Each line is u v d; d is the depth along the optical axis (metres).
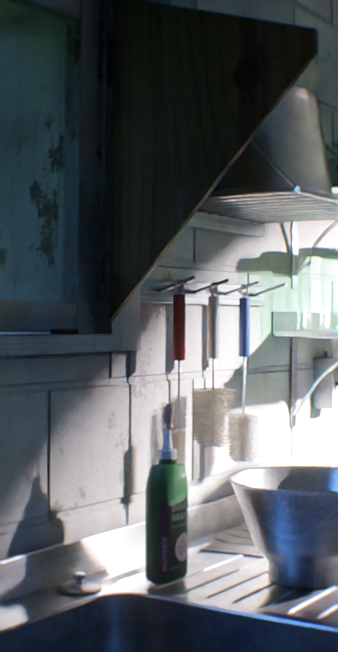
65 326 1.523
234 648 1.352
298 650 1.298
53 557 1.471
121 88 1.555
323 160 1.614
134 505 1.669
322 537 1.451
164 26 1.508
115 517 1.625
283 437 2.119
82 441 1.552
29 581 1.426
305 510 1.436
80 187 1.545
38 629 1.313
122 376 1.636
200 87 1.473
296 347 2.149
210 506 1.842
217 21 1.455
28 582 1.424
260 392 2.030
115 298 1.565
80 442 1.548
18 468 1.429
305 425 2.205
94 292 1.579
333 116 2.308
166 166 1.509
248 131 1.429
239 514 1.933
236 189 1.573
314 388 2.231
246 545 1.774
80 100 1.541
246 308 1.847
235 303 1.914
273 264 2.068
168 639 1.413
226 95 1.448
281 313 2.086
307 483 1.667
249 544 1.782
